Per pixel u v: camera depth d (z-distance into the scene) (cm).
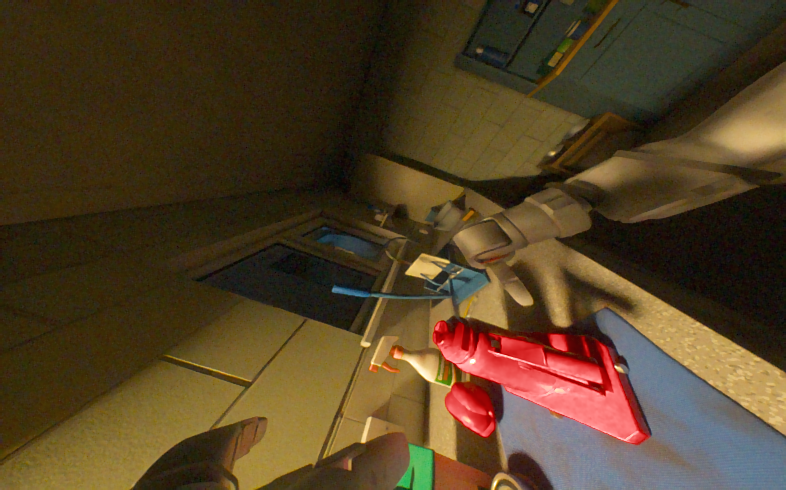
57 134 52.1
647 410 17.8
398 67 154.7
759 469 12.6
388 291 77.0
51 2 42.6
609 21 100.5
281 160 130.2
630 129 137.8
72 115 52.5
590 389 19.3
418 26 138.7
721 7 91.9
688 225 82.5
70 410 30.1
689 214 84.2
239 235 81.5
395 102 169.7
